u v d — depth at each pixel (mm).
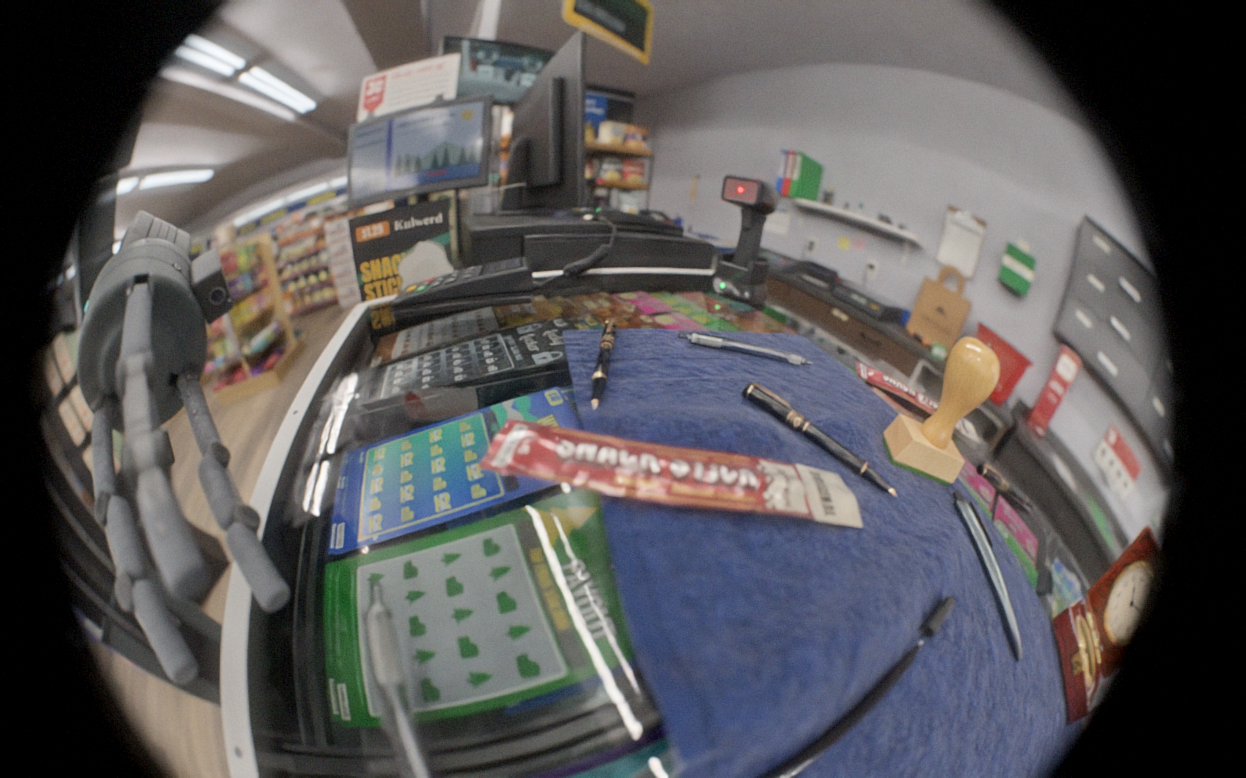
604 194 3915
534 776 79
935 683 58
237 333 1418
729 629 95
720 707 65
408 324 420
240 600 66
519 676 113
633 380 228
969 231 660
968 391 119
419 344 364
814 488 147
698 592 111
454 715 93
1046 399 433
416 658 111
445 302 325
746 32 799
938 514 135
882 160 928
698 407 200
